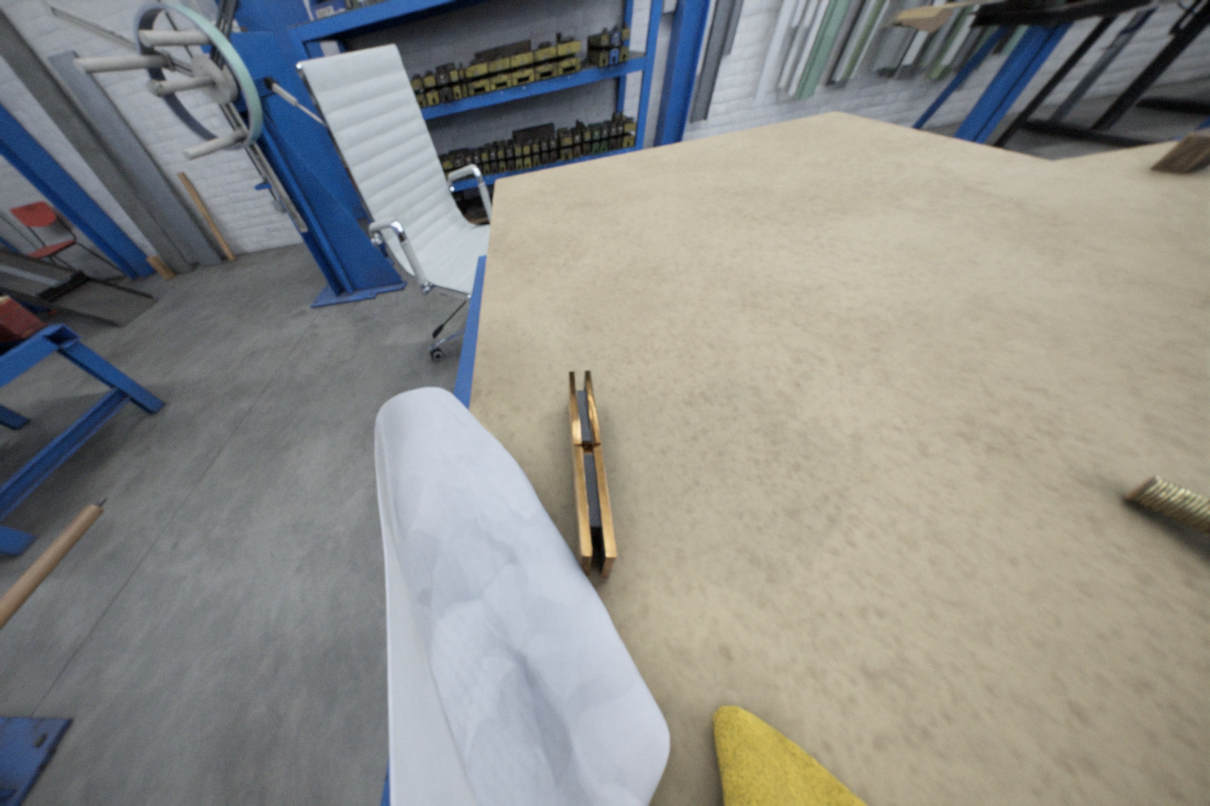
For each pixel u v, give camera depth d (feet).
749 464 0.705
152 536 4.181
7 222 10.607
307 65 3.000
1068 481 0.588
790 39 7.583
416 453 0.529
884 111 8.504
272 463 4.671
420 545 0.457
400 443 0.489
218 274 10.441
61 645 3.454
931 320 0.883
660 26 7.458
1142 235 0.961
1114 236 0.978
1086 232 1.010
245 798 2.464
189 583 3.676
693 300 1.112
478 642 0.463
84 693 3.116
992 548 0.543
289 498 4.220
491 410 0.933
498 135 8.942
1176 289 0.818
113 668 3.220
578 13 7.327
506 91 6.561
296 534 3.860
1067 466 0.603
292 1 8.125
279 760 2.574
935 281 0.978
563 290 1.290
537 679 0.461
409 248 3.507
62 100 8.244
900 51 7.339
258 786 2.496
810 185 1.536
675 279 1.212
